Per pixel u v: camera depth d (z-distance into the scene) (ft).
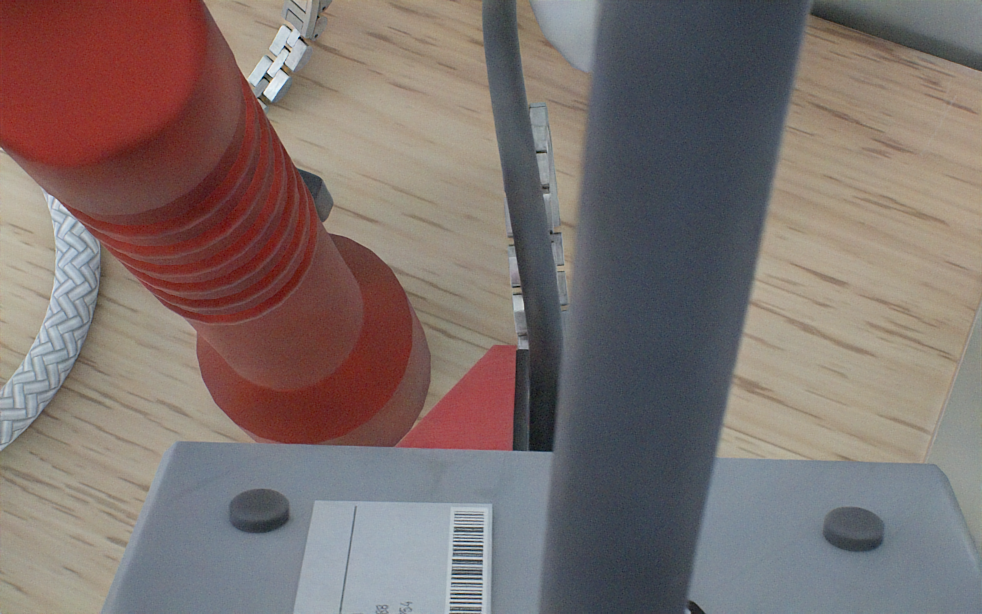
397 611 0.527
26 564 1.053
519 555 0.557
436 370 1.064
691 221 0.194
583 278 0.211
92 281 1.076
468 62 1.116
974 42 1.162
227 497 0.586
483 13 0.834
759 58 0.178
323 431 0.958
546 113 0.917
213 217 0.670
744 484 0.601
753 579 0.548
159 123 0.580
